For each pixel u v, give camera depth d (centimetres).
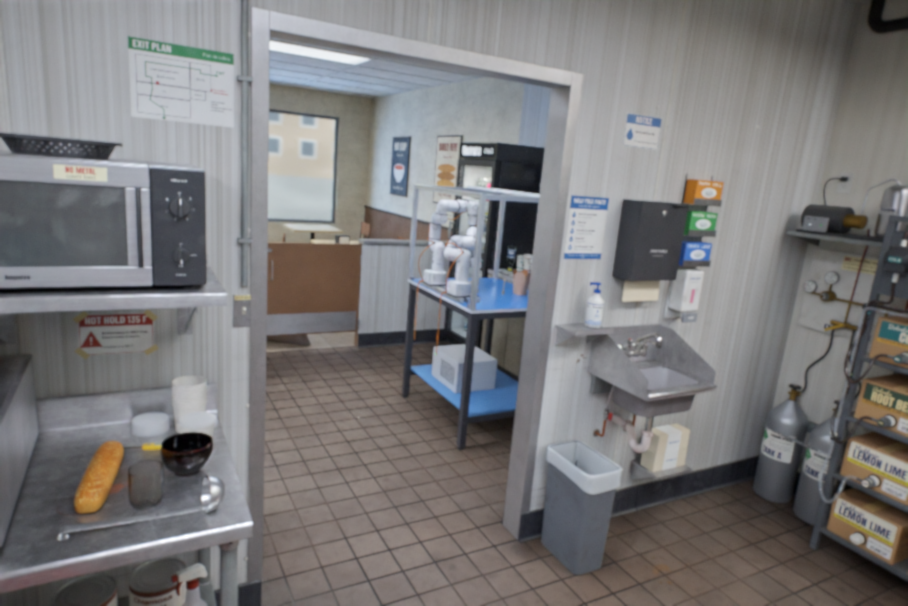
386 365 518.0
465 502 314.0
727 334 327.0
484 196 336.6
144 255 143.7
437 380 424.8
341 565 257.1
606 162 258.3
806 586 271.0
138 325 184.6
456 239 388.0
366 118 956.4
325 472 332.1
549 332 264.6
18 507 139.5
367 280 550.3
